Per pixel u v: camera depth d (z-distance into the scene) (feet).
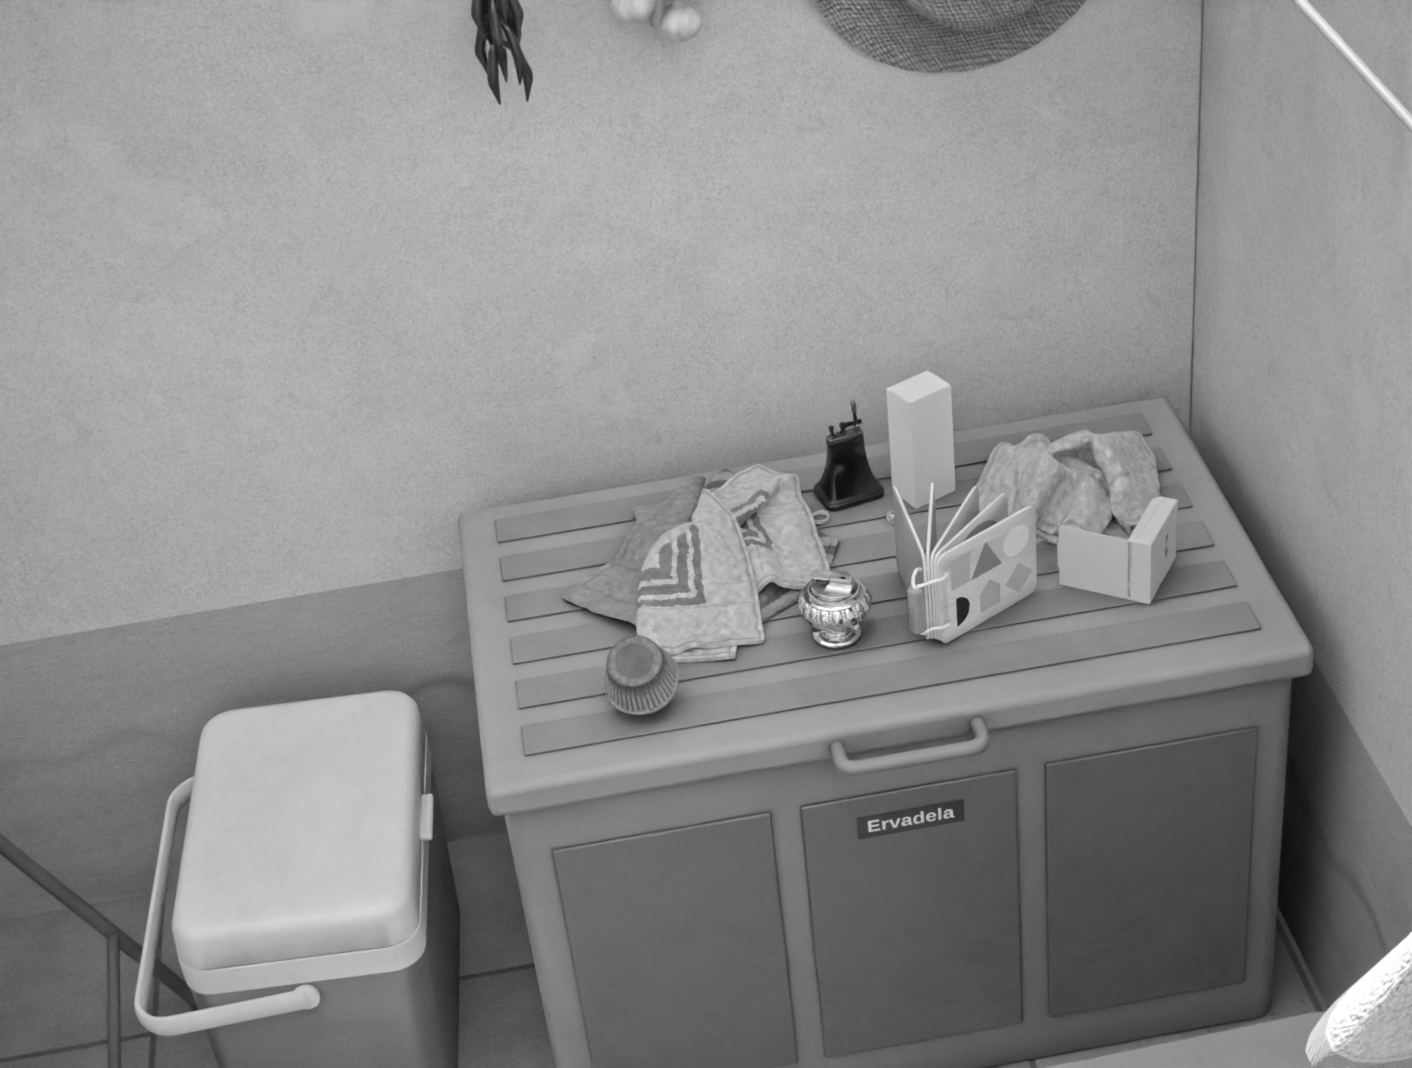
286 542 8.754
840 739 7.397
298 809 8.307
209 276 8.076
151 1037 8.994
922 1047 8.356
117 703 9.062
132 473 8.481
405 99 7.813
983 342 8.717
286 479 8.595
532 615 7.998
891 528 8.226
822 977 8.053
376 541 8.813
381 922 7.882
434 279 8.216
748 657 7.703
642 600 7.817
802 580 7.948
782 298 8.476
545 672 7.755
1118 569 7.706
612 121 7.973
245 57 7.644
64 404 8.276
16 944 9.477
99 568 8.693
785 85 7.995
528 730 7.507
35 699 8.991
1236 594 7.746
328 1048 8.218
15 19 7.455
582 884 7.631
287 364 8.321
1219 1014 8.498
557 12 7.719
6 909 9.574
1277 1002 8.608
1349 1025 2.336
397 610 9.011
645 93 7.933
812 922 7.897
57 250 7.934
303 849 8.135
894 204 8.324
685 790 7.482
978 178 8.316
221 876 8.063
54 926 9.541
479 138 7.934
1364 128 6.767
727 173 8.153
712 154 8.102
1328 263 7.253
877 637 7.724
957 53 8.020
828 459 8.293
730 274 8.386
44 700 9.000
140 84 7.642
